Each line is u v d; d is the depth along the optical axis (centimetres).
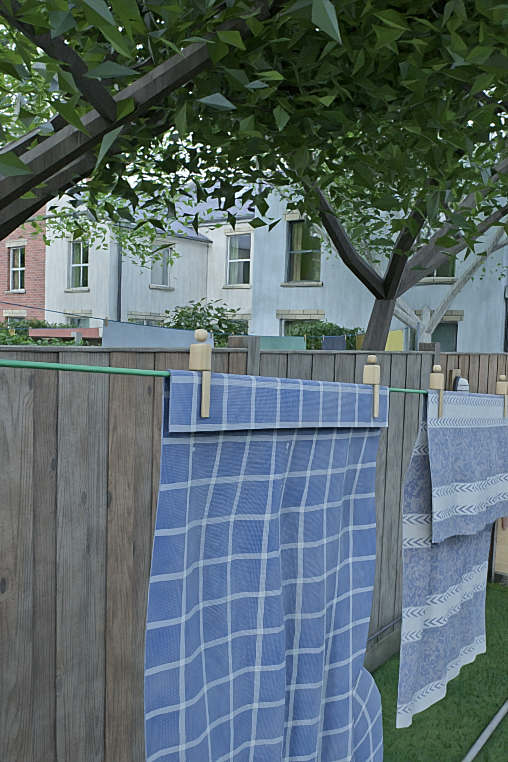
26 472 200.6
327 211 378.6
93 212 351.7
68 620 216.3
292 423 89.9
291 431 91.9
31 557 203.9
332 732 105.6
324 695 105.2
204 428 76.2
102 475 224.3
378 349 829.9
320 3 166.6
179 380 72.9
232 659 86.2
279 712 91.7
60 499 210.9
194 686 77.8
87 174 356.4
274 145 433.4
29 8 175.6
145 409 237.5
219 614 83.8
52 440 207.9
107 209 385.0
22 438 198.8
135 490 236.3
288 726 97.5
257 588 88.6
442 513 125.5
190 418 74.3
